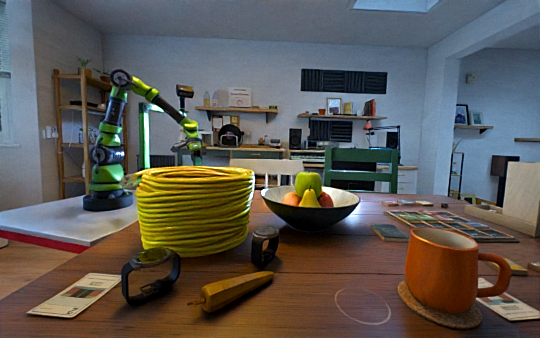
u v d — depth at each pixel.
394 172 1.267
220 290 0.296
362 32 2.809
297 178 0.611
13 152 2.160
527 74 3.254
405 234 0.556
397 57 3.180
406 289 0.348
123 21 2.720
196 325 0.274
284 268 0.405
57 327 0.265
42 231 0.678
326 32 2.836
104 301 0.310
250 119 3.195
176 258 0.345
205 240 0.410
